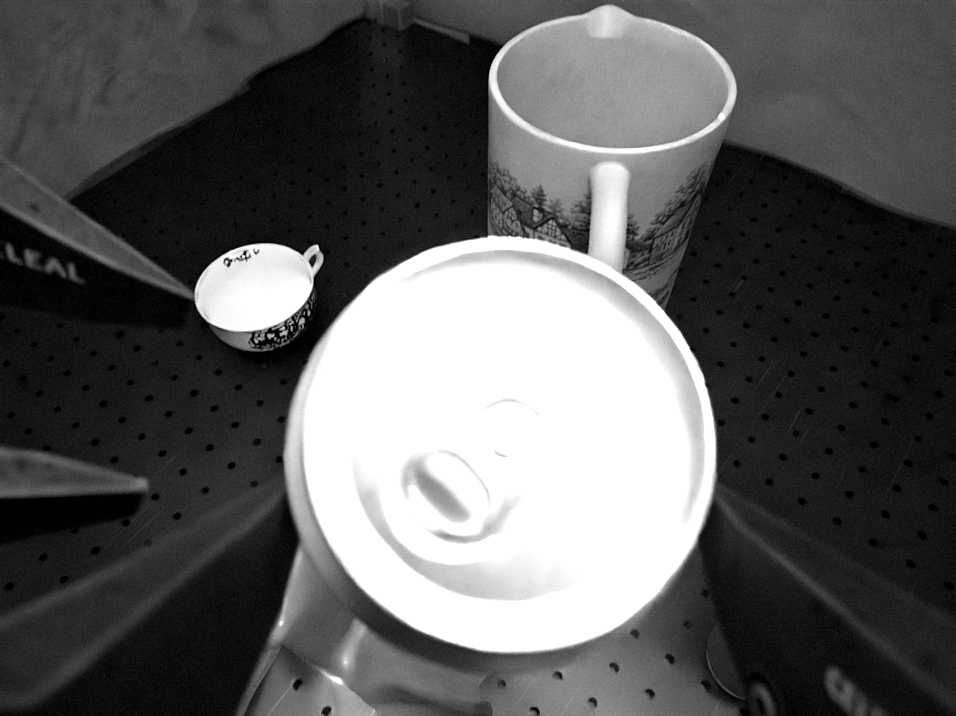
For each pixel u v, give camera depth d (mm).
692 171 395
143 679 71
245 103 778
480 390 94
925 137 597
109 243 115
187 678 79
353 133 742
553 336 97
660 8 681
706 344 567
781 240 636
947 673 61
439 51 835
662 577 85
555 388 95
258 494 101
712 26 657
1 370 563
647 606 97
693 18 668
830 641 73
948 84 561
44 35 603
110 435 525
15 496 89
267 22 786
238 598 89
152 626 72
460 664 94
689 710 408
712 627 435
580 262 95
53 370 562
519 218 437
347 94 785
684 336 572
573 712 408
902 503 482
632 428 94
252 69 805
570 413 94
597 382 95
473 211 670
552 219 418
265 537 96
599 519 91
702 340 570
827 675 74
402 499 89
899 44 570
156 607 72
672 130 484
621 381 96
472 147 725
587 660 425
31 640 65
